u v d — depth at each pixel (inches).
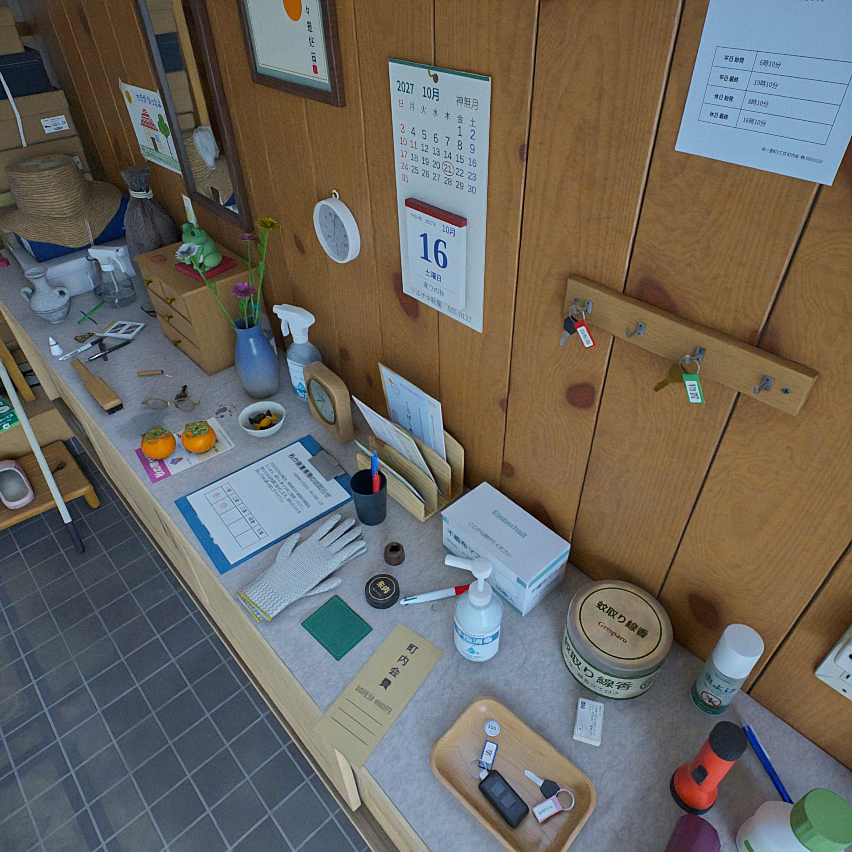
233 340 59.80
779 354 24.48
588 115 25.89
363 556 42.86
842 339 22.47
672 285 26.61
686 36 21.71
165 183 66.43
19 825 61.34
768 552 29.33
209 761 65.61
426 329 42.15
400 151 35.44
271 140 45.93
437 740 32.39
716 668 31.65
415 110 32.99
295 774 64.44
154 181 68.69
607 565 39.17
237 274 56.54
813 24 18.89
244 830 60.61
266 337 54.84
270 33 39.29
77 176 69.93
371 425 46.37
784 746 32.68
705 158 23.14
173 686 72.07
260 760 65.58
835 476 25.08
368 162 38.46
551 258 30.98
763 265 23.36
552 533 39.19
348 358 53.01
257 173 49.92
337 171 41.41
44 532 90.57
